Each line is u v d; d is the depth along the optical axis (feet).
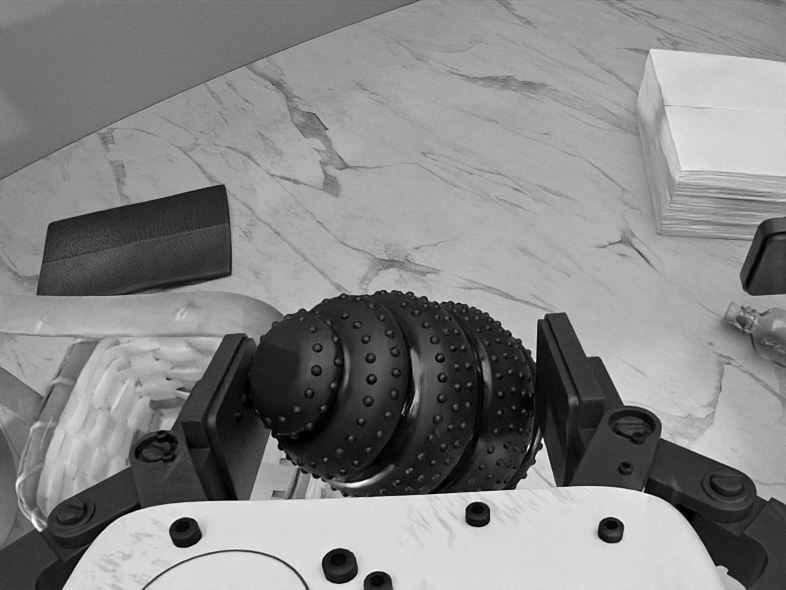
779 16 2.165
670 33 2.126
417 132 1.938
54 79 1.888
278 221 1.796
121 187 1.951
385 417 0.440
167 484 0.355
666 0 2.248
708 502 0.322
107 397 1.302
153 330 0.730
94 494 0.373
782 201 1.450
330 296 1.639
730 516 0.316
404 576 0.248
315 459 0.461
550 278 1.602
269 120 2.043
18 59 1.763
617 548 0.253
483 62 2.101
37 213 1.938
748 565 0.305
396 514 0.290
